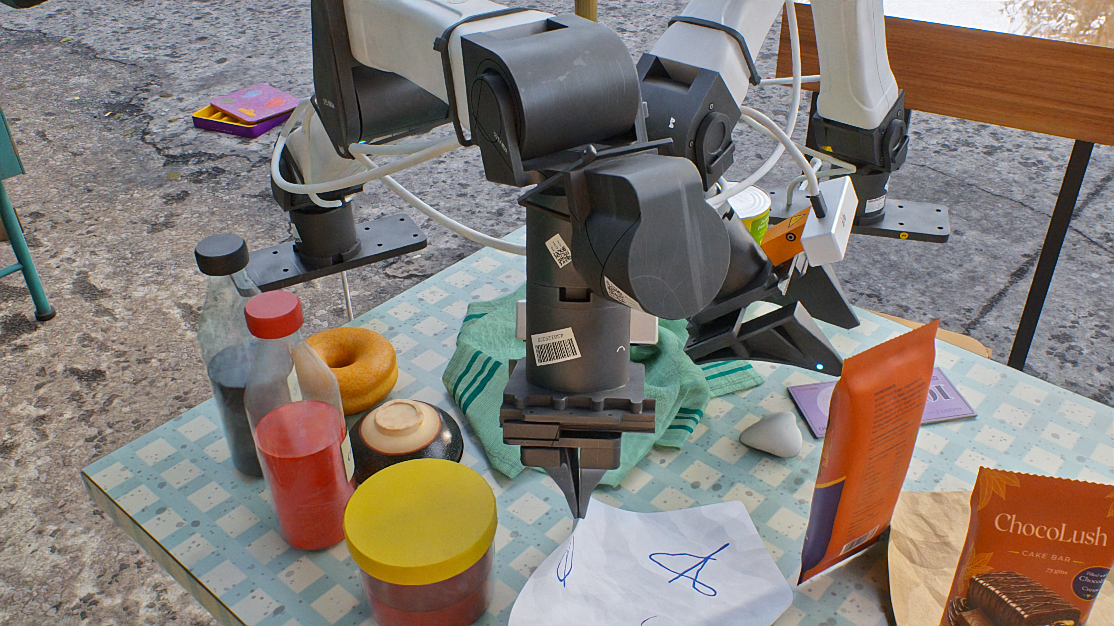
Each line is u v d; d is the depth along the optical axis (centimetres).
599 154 46.0
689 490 74.5
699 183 44.3
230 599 66.6
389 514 62.2
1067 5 160.9
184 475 76.6
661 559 68.2
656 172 43.7
